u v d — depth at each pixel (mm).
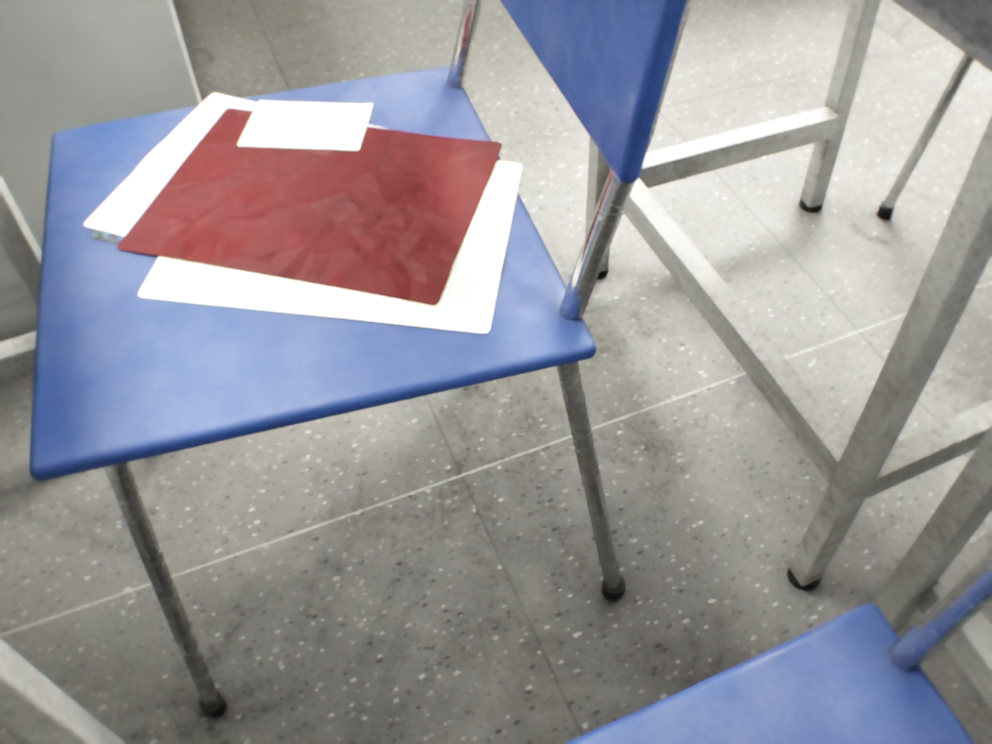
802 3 1886
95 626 984
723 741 461
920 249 1367
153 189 755
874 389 751
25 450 1146
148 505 1089
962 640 765
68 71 1012
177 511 1083
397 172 776
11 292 1196
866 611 513
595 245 619
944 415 1157
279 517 1077
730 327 1008
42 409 596
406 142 807
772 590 1003
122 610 997
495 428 1158
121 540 1057
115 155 790
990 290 1307
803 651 496
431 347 646
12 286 1190
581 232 1400
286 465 1126
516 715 917
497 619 988
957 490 684
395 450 1138
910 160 1327
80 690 934
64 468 570
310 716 918
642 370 1217
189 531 1065
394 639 974
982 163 557
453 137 818
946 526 711
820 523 910
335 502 1090
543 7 623
